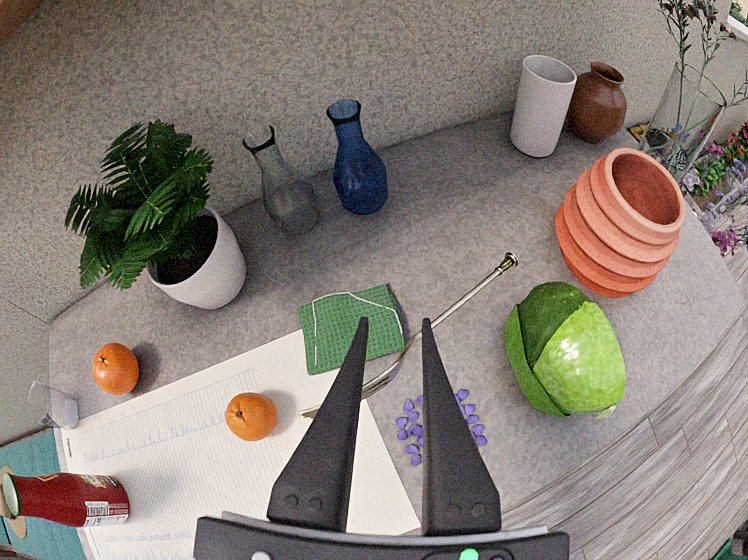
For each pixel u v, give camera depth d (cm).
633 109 64.7
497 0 34.2
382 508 32.9
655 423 94.5
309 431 11.9
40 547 59.1
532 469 32.5
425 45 39.1
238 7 26.3
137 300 48.0
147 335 45.1
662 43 44.0
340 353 39.2
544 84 36.8
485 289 41.8
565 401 27.3
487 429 35.2
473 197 47.5
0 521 59.7
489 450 34.2
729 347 96.9
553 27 39.7
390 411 37.4
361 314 41.1
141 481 35.9
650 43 44.1
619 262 32.9
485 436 34.9
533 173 48.2
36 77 18.4
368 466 35.1
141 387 41.8
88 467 36.9
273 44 32.2
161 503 34.5
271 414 35.7
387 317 40.4
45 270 40.8
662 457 88.0
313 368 39.1
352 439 12.2
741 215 121.0
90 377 43.4
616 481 89.3
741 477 68.7
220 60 31.1
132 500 34.6
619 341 36.5
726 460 76.5
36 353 55.2
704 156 104.1
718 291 35.9
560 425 33.9
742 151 79.6
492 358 38.3
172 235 28.1
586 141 49.8
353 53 37.2
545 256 42.5
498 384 37.0
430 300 42.2
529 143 47.1
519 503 93.7
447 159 50.9
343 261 45.8
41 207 32.2
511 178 48.2
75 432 39.5
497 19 37.2
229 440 37.7
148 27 23.1
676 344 34.6
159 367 42.8
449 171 49.9
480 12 35.7
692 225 41.1
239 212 51.8
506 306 40.6
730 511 63.2
